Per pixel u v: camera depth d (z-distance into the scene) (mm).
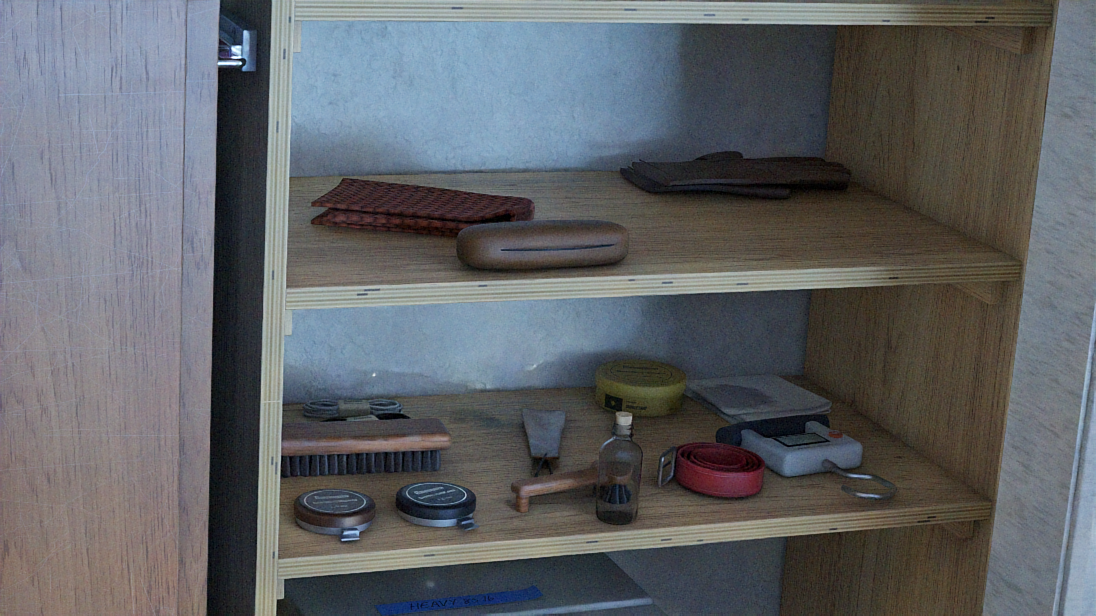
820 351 2440
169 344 1486
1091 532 1778
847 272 1989
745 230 2103
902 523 2089
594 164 2342
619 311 2401
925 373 2228
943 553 2209
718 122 2379
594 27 2298
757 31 2365
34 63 1402
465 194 2087
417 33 2232
